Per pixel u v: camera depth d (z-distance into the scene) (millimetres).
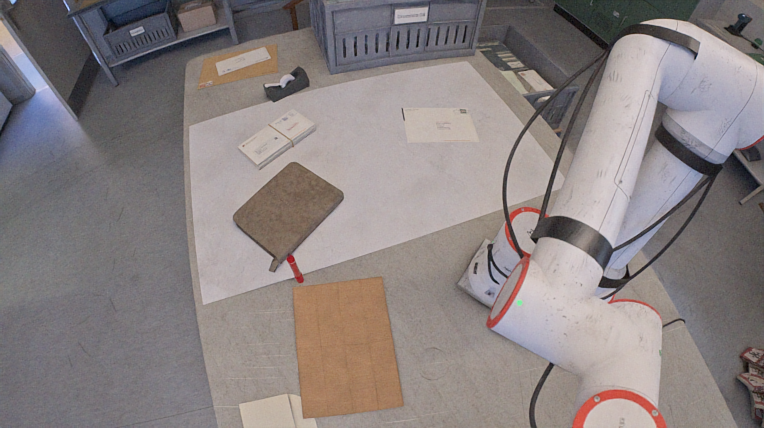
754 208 1891
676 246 1719
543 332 278
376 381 682
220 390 665
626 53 327
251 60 1256
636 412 206
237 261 821
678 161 375
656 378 234
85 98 2408
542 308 278
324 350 715
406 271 815
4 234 1722
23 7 1579
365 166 973
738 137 307
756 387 1126
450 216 891
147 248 1696
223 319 747
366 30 1078
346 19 1027
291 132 1003
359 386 677
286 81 1107
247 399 659
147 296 1557
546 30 2965
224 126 1064
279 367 697
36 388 1257
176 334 1468
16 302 1485
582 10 2853
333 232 865
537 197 928
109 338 1432
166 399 1309
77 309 1496
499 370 694
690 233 1768
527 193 933
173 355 1416
